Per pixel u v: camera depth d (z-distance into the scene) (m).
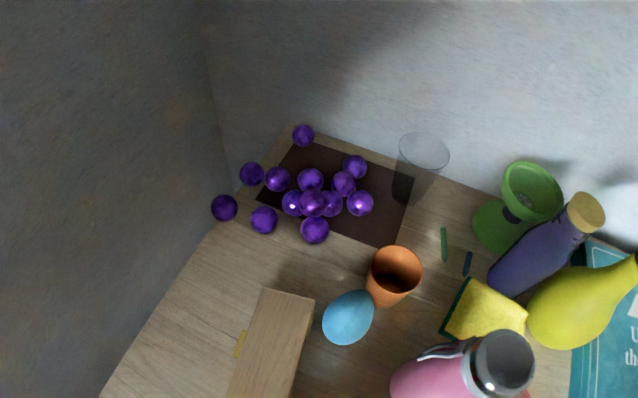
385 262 0.440
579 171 0.457
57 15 0.316
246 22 0.541
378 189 0.562
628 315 0.358
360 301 0.382
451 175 0.603
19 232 0.368
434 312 0.430
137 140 0.554
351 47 0.499
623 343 0.331
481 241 0.497
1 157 0.313
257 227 0.475
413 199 0.552
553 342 0.344
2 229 0.338
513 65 0.399
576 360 0.358
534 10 0.331
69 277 0.486
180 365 0.374
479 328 0.409
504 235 0.468
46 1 0.292
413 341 0.404
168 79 0.571
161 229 0.721
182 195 0.759
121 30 0.425
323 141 0.630
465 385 0.207
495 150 0.516
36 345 0.431
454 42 0.418
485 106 0.468
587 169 0.446
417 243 0.499
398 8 0.418
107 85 0.444
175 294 0.434
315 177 0.522
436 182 0.577
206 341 0.396
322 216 0.525
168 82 0.574
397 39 0.455
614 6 0.265
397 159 0.636
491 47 0.397
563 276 0.352
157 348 0.384
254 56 0.594
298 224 0.514
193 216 0.840
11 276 0.366
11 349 0.376
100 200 0.513
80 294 0.521
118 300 0.638
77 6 0.338
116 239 0.583
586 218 0.282
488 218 0.489
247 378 0.337
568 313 0.319
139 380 0.355
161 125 0.602
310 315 0.387
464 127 0.514
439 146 0.567
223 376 0.370
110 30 0.406
